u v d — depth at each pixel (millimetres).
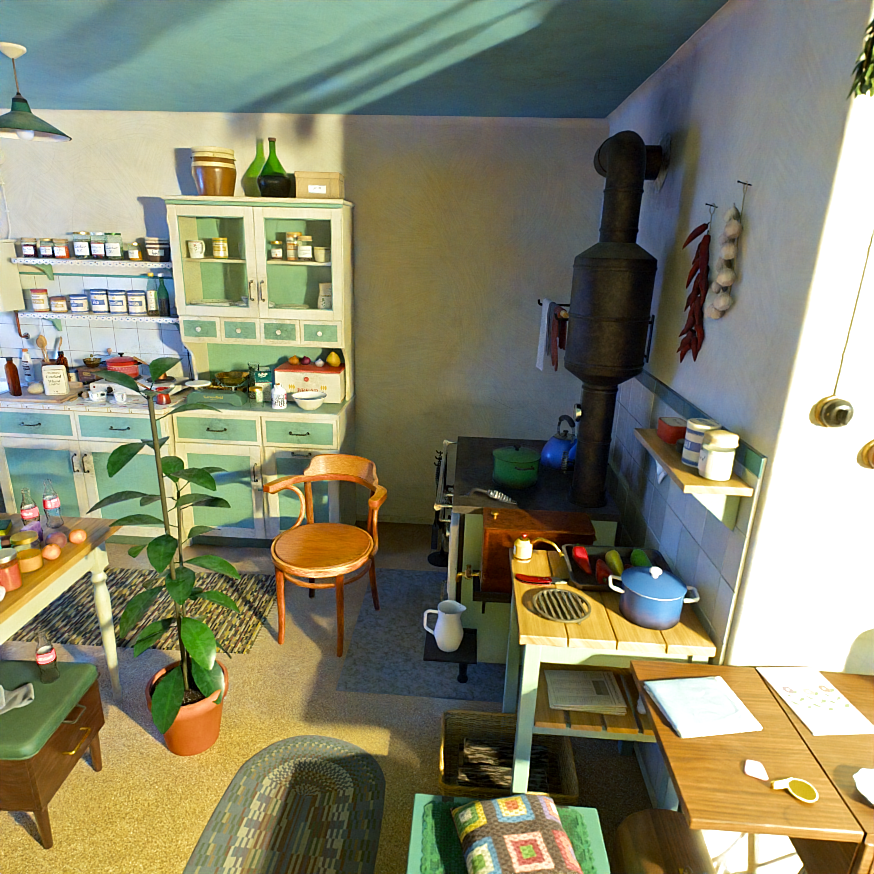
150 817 1888
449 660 2227
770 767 1191
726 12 1670
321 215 3077
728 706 1324
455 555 2330
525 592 1751
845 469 1332
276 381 3396
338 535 2774
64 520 2175
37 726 1693
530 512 2181
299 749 2151
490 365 3578
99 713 1991
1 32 2034
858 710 1347
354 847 1809
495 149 3217
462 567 2310
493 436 3713
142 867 1738
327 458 2885
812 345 1255
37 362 3748
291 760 2105
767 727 1291
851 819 1086
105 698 2367
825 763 1204
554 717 1681
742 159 1562
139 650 1956
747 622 1466
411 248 3404
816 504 1361
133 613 1858
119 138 3331
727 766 1191
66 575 1986
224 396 3300
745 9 1584
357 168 3294
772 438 1343
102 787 1986
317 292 3504
